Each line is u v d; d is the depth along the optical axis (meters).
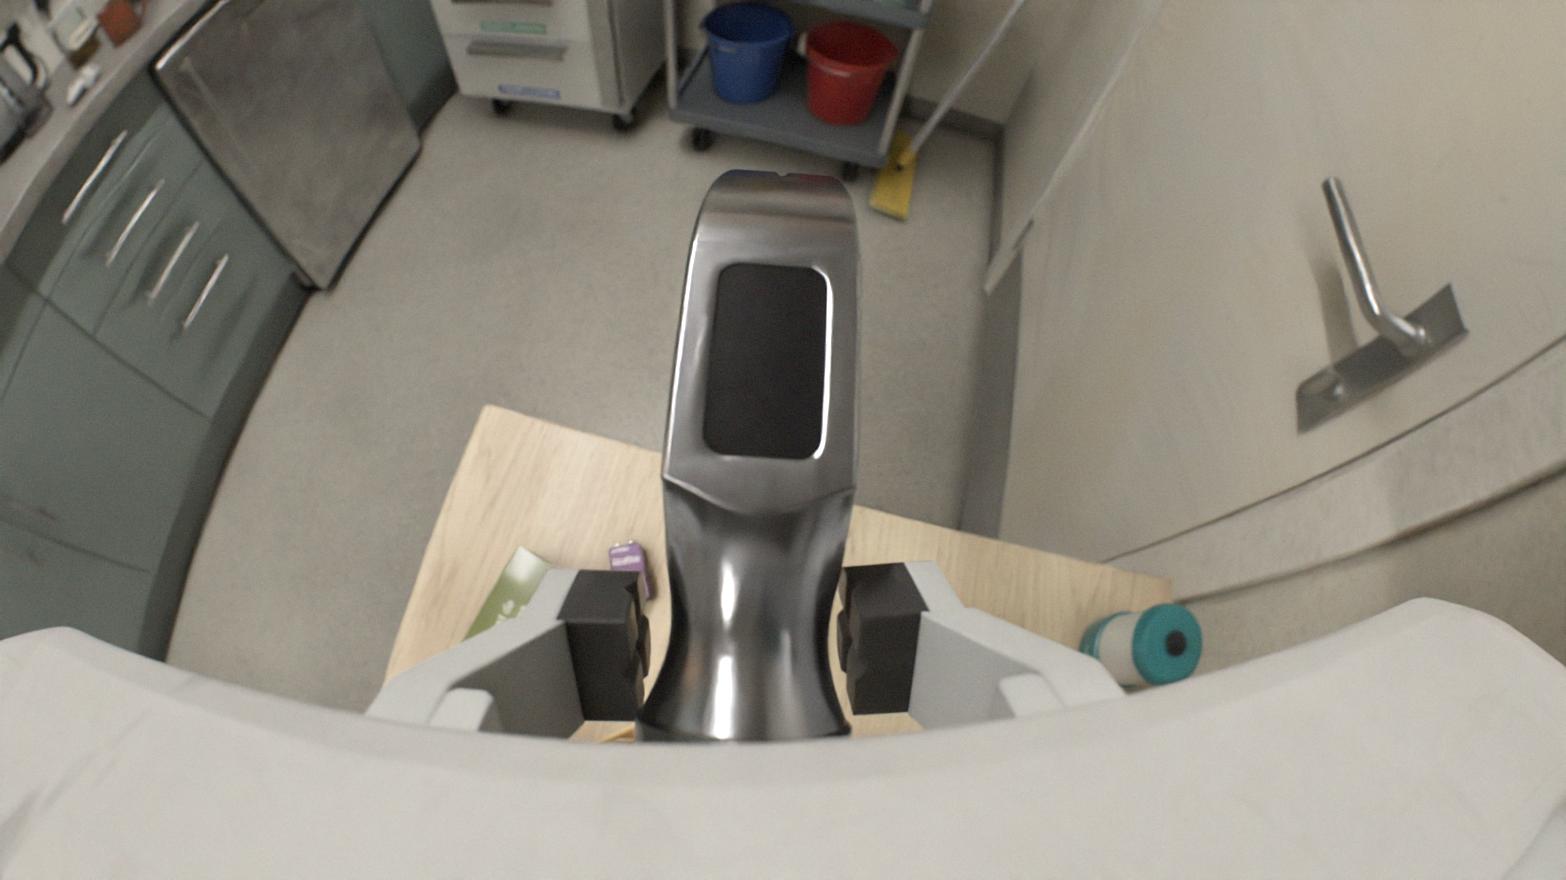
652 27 1.451
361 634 1.071
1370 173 0.322
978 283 1.548
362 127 1.265
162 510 0.913
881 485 1.311
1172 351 0.626
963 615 0.076
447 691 0.056
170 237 0.808
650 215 1.540
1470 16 0.176
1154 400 0.646
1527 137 0.152
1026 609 0.488
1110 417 0.748
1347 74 0.338
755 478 0.073
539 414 1.303
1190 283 0.608
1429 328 0.257
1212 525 0.482
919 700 0.079
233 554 1.084
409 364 1.319
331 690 1.012
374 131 1.317
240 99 0.840
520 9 1.205
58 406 0.593
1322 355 0.377
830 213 0.087
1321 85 0.377
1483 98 0.186
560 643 0.073
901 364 1.431
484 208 1.515
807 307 0.080
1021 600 0.490
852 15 1.507
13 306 0.447
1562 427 0.136
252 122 0.900
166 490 0.923
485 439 0.504
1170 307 0.646
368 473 1.208
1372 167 0.319
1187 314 0.605
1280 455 0.411
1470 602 0.190
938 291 1.524
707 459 0.074
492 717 0.055
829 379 0.077
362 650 1.058
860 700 0.081
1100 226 0.897
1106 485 0.715
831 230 0.084
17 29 0.356
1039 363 1.059
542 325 1.389
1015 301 1.278
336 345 1.320
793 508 0.073
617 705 0.078
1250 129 0.502
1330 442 0.353
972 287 1.541
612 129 1.661
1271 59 0.456
